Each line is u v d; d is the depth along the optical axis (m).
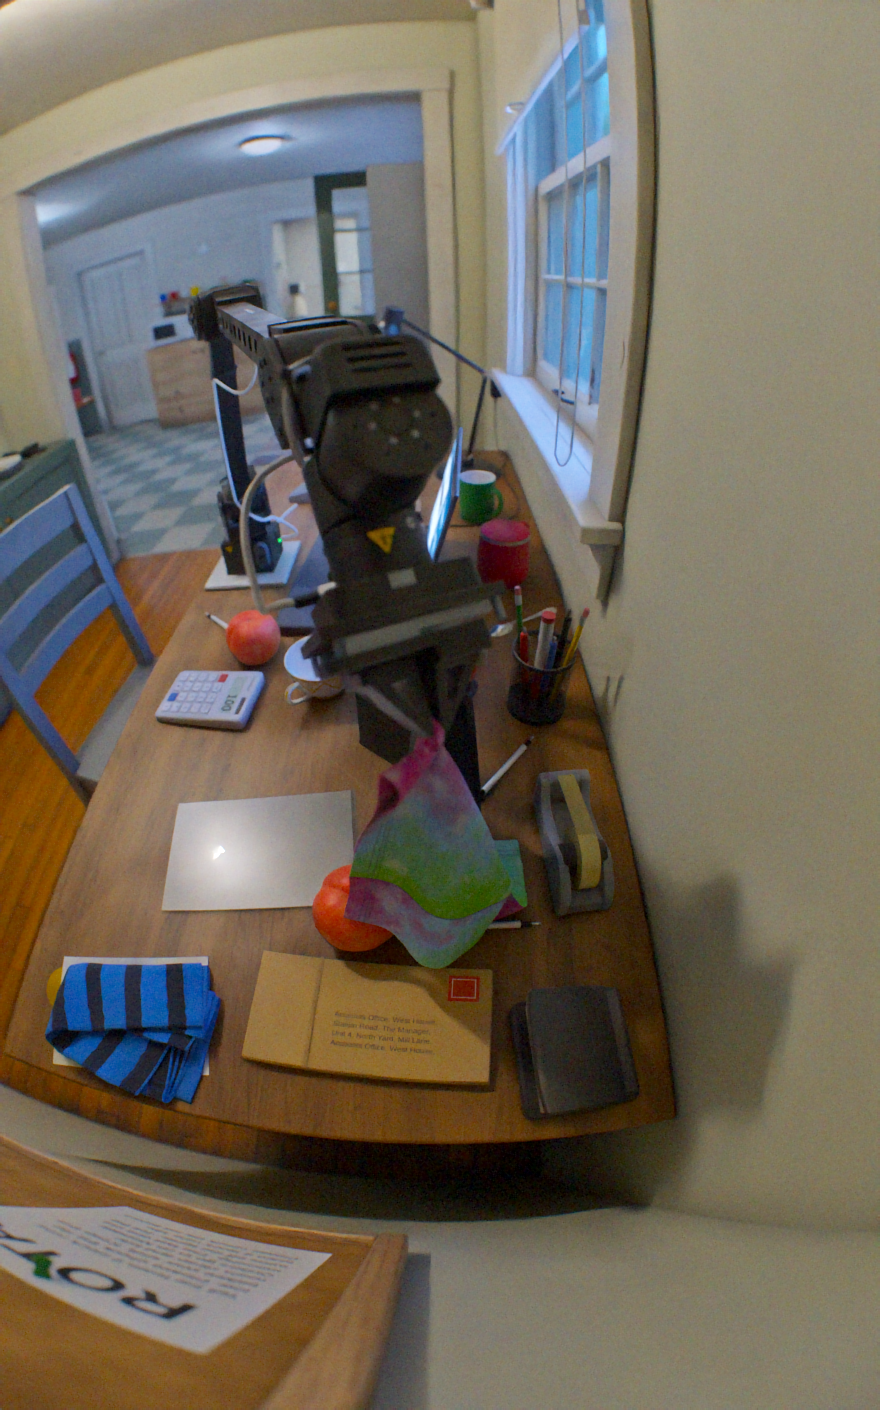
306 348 0.271
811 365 0.217
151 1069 0.377
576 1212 0.371
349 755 0.677
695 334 0.347
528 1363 0.080
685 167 0.268
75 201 2.445
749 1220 0.191
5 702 1.815
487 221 1.460
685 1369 0.051
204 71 0.999
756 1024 0.272
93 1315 0.065
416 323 1.963
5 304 1.598
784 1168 0.186
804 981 0.234
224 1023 0.432
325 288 2.711
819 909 0.235
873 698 0.206
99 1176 0.258
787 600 0.284
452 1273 0.204
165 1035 0.395
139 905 0.523
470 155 1.328
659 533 0.488
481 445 2.190
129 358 4.803
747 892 0.319
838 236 0.153
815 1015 0.214
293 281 6.684
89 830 0.594
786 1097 0.214
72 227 3.204
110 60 0.772
